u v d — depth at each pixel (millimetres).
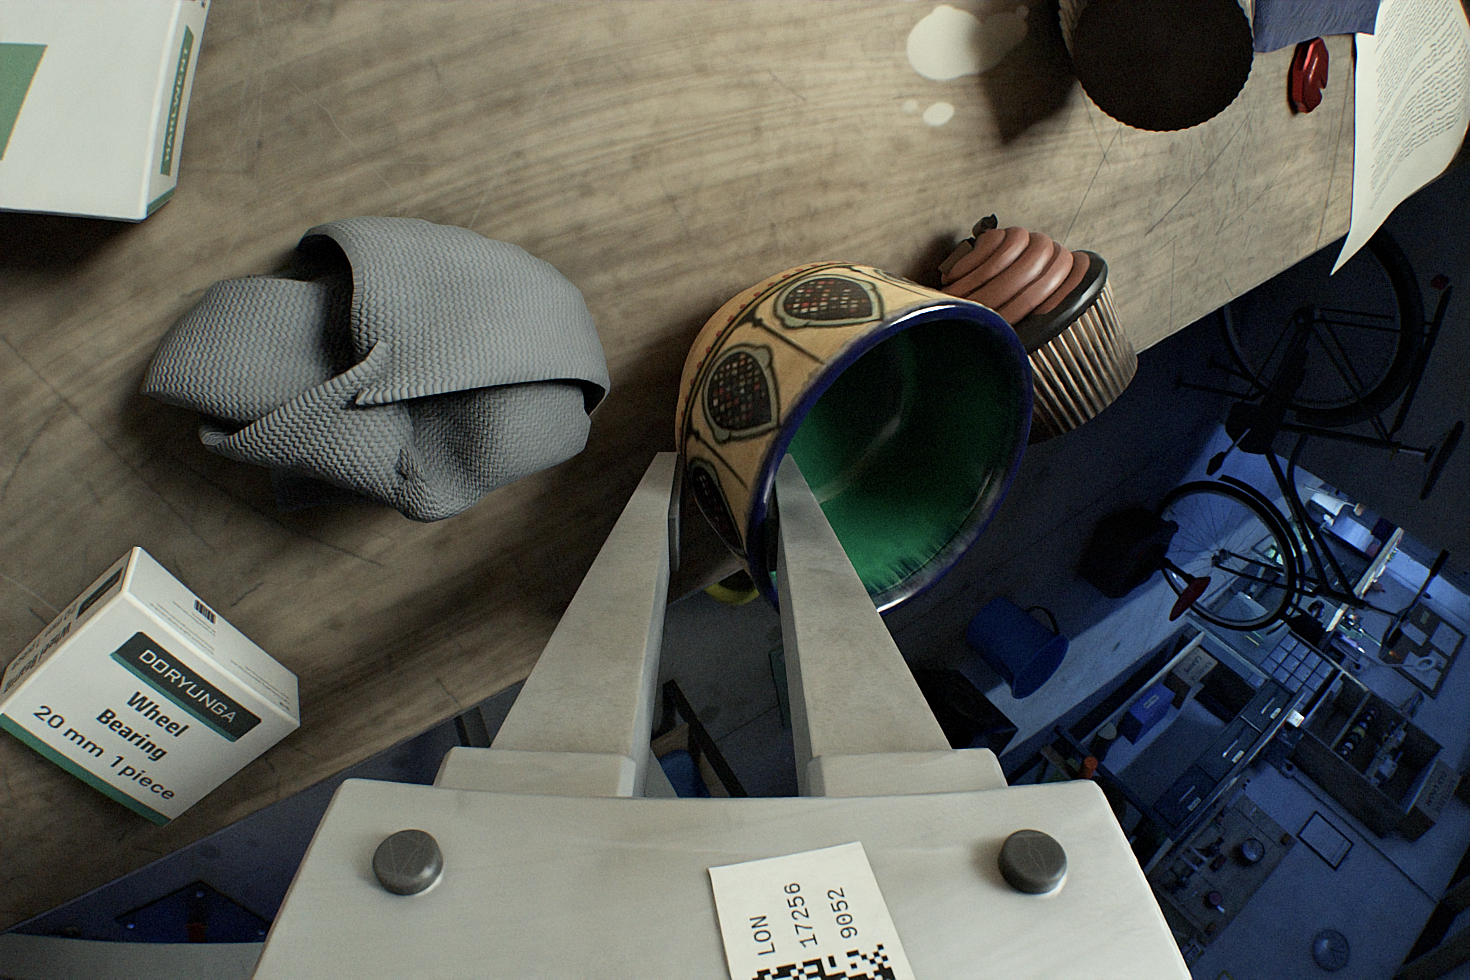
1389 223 1722
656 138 157
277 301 112
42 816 145
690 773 1606
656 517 142
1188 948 2852
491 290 131
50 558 123
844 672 101
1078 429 2089
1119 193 255
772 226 186
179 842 178
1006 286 191
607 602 115
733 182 174
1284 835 3211
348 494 156
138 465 129
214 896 1247
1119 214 261
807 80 168
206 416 116
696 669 1704
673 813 60
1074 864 55
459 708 215
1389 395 1701
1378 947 2626
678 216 171
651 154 159
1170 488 2770
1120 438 2278
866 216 200
